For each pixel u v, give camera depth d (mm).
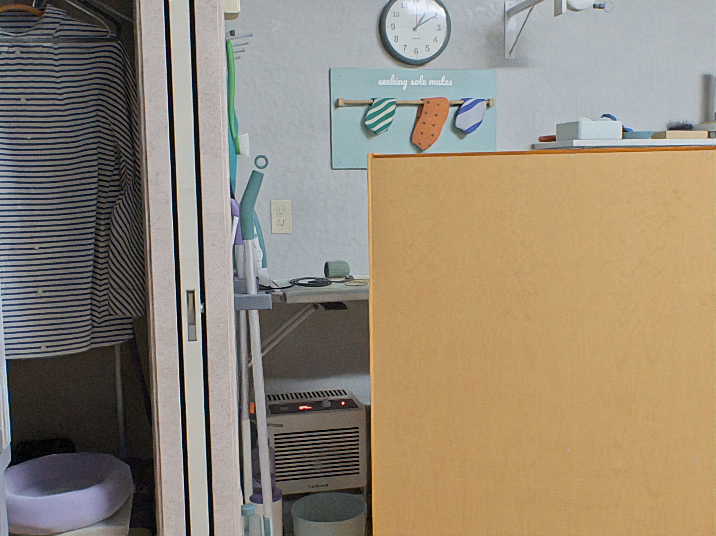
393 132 2853
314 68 2782
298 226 2827
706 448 1709
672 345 1707
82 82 1756
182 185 1561
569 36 2965
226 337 1609
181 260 1575
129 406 2768
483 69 2910
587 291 1747
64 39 1610
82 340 1807
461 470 1876
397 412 1908
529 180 1759
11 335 1765
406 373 1891
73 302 1790
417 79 2851
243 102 2744
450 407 1868
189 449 1616
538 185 1754
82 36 1743
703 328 1685
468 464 1870
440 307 1849
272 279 2827
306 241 2838
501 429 1837
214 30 1544
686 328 1695
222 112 1567
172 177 2456
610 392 1756
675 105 3084
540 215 1760
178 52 1534
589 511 1798
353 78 2803
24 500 1646
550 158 1740
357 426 2611
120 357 2657
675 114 3088
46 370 2699
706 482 1716
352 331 2907
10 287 1765
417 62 2819
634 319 1724
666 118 3082
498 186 1780
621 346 1739
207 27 1540
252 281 1859
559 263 1759
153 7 1516
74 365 2716
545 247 1764
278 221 2804
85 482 1862
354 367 2923
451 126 2895
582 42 2979
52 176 1786
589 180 1721
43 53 1727
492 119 2925
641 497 1760
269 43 2742
